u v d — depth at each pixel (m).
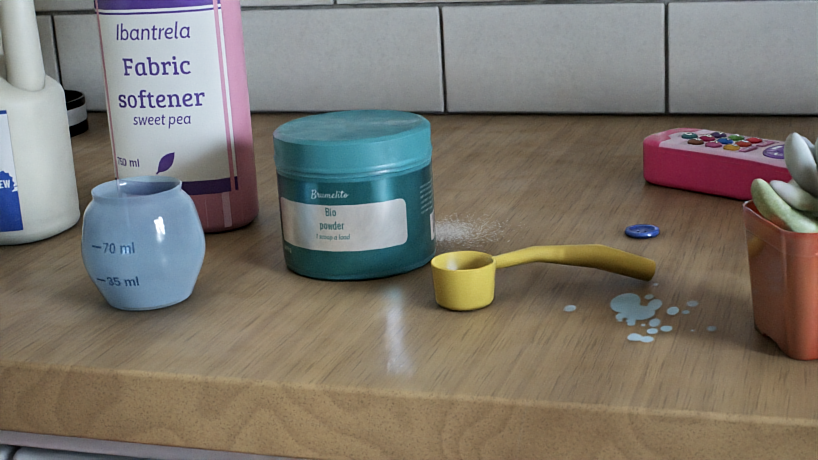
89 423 0.666
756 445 0.561
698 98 1.136
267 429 0.635
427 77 1.205
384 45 1.209
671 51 1.131
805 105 1.110
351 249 0.757
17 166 0.858
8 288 0.789
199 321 0.713
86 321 0.724
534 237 0.827
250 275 0.786
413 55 1.203
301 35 1.231
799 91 1.108
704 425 0.566
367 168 0.744
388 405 0.610
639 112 1.155
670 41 1.129
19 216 0.866
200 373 0.642
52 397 0.669
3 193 0.861
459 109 1.204
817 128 1.073
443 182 0.973
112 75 0.856
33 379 0.669
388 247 0.760
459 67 1.193
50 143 0.874
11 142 0.853
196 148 0.856
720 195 0.889
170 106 0.849
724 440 0.565
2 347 0.692
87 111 1.329
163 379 0.645
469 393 0.600
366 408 0.614
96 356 0.672
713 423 0.565
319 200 0.753
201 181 0.862
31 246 0.873
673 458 0.575
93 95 1.316
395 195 0.755
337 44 1.222
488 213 0.886
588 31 1.148
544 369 0.622
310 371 0.636
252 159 0.888
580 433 0.585
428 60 1.200
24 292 0.779
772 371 0.603
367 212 0.751
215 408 0.640
